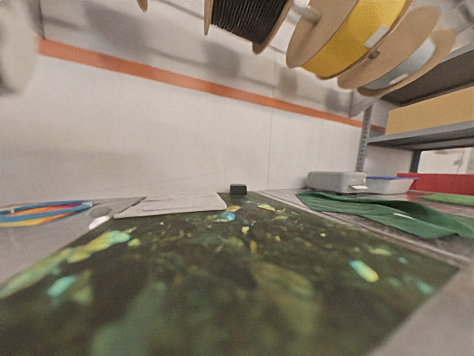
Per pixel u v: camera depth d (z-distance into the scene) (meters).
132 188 0.394
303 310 0.080
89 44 0.323
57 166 0.330
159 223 0.204
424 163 1.188
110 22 0.331
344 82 0.541
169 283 0.098
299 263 0.121
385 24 0.316
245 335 0.068
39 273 0.105
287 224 0.207
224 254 0.132
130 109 0.368
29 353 0.060
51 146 0.321
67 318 0.074
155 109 0.390
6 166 0.300
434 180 0.579
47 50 0.299
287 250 0.140
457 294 0.094
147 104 0.381
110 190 0.375
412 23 0.375
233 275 0.106
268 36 0.326
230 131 0.483
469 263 0.131
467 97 0.498
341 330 0.070
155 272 0.108
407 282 0.102
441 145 0.899
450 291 0.096
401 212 0.245
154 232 0.175
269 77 0.513
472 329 0.073
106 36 0.332
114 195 0.380
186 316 0.076
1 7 0.074
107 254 0.129
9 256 0.127
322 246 0.148
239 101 0.481
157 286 0.095
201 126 0.444
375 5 0.283
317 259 0.126
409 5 0.295
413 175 0.634
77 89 0.325
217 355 0.060
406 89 0.735
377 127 0.832
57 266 0.113
